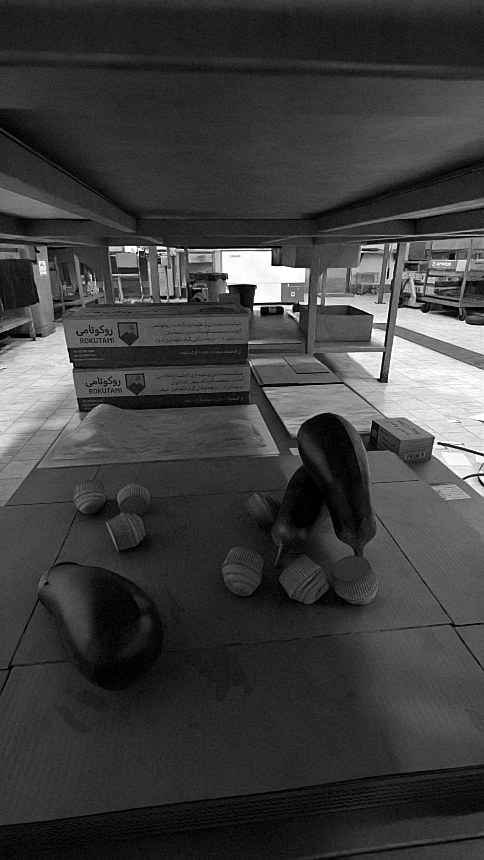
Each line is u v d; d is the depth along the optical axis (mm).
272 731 434
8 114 307
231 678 489
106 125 334
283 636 542
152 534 743
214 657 514
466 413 2064
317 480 670
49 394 2400
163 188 645
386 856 382
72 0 108
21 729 437
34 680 488
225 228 1072
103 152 420
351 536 633
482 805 416
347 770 400
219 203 833
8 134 323
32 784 392
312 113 152
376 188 661
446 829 399
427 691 473
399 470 957
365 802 410
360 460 650
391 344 2483
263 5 112
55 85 126
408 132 360
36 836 375
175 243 2015
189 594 610
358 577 561
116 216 778
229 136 368
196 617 571
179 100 139
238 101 140
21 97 135
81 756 414
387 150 421
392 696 467
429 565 664
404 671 495
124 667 435
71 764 407
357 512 633
